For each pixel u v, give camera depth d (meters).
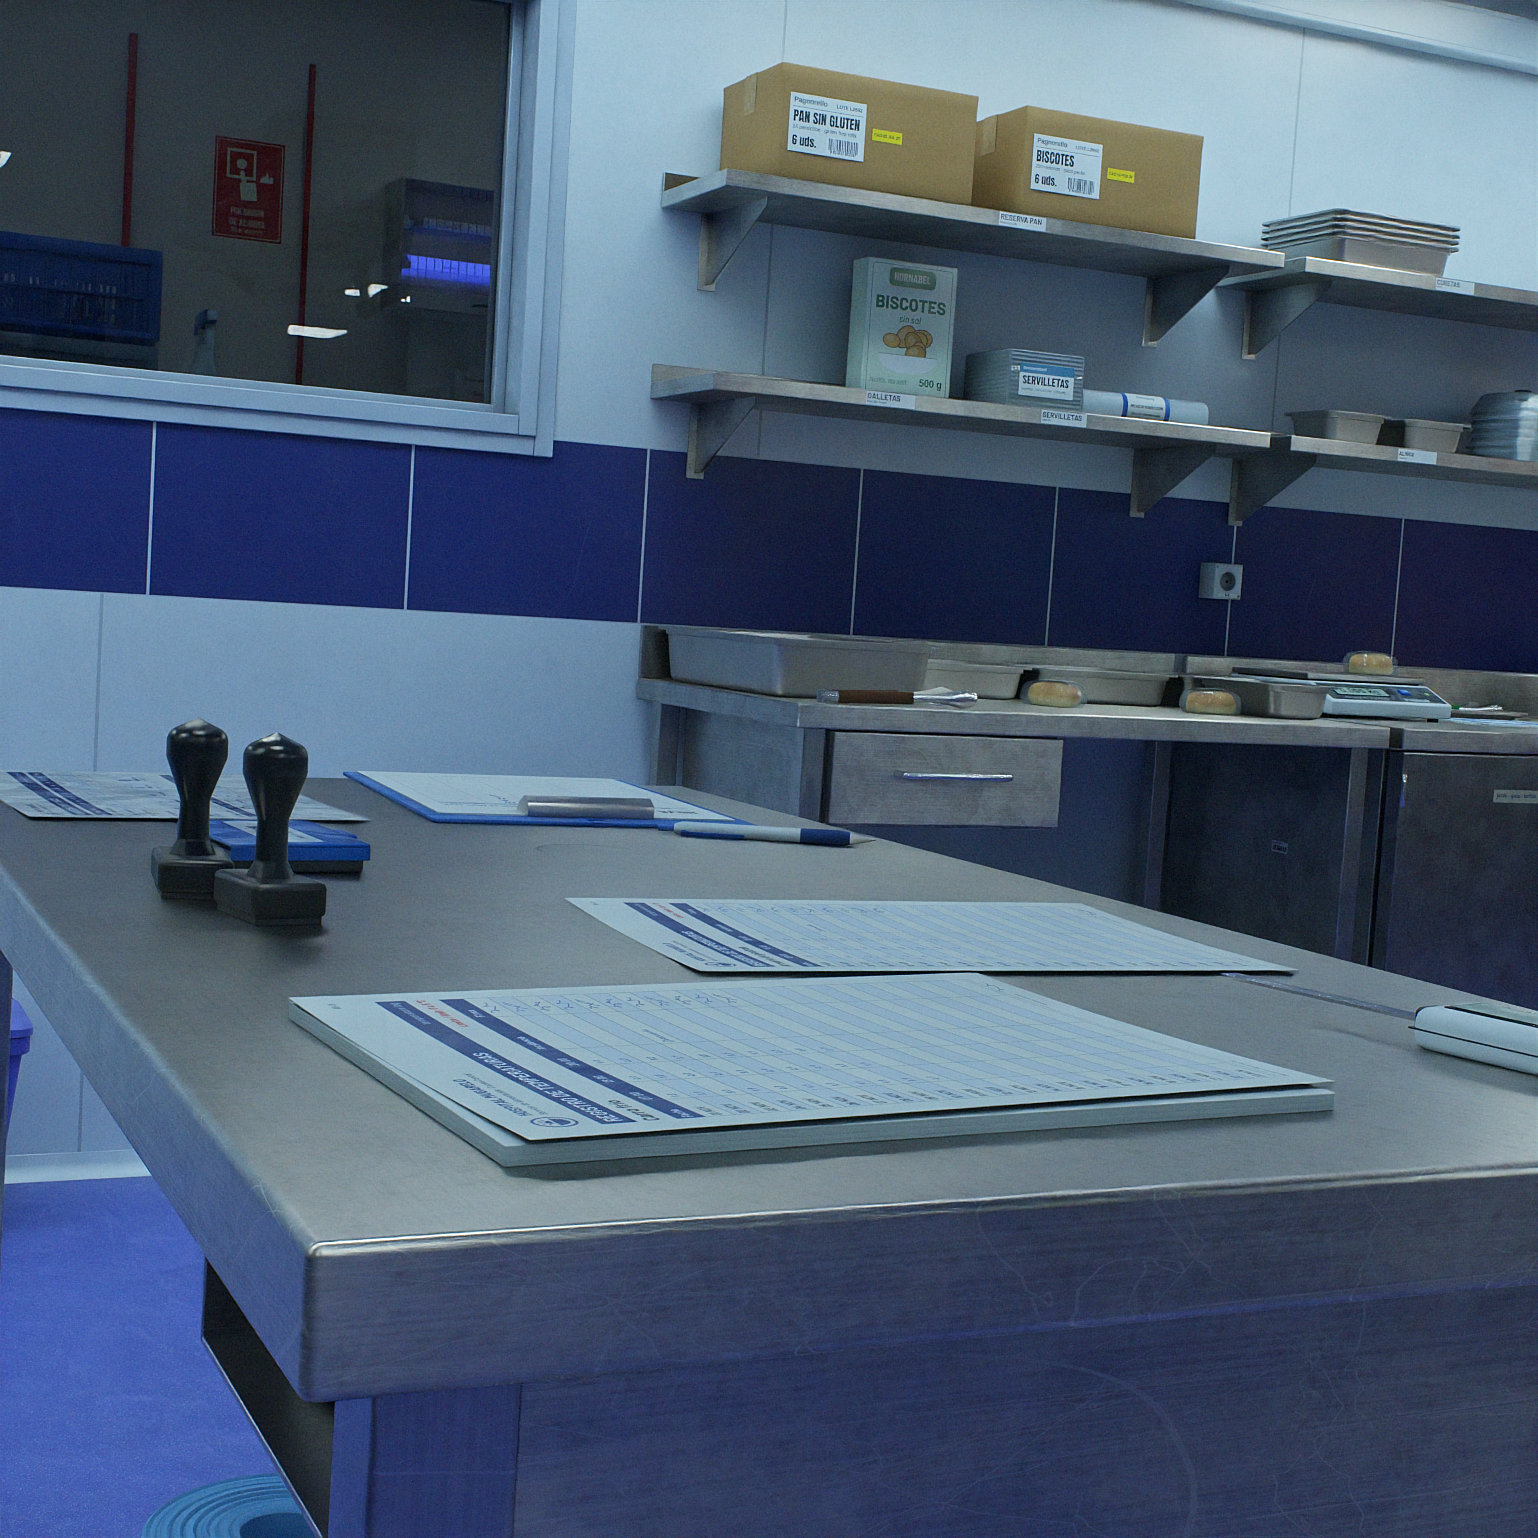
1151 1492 0.727
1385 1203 0.667
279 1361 0.550
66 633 3.757
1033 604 4.556
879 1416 0.681
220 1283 1.033
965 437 4.453
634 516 4.170
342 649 3.959
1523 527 5.089
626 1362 0.566
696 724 4.096
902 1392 0.684
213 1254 0.625
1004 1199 0.611
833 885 1.264
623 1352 0.565
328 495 3.923
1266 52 4.673
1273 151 4.703
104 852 1.210
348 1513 0.583
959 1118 0.677
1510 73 4.951
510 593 4.081
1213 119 4.632
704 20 4.138
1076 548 4.588
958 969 0.981
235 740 3.893
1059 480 4.555
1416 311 4.839
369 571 3.966
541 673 4.120
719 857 1.366
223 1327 1.036
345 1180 0.585
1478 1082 0.813
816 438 4.314
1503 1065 0.841
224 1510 1.570
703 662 3.978
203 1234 0.638
